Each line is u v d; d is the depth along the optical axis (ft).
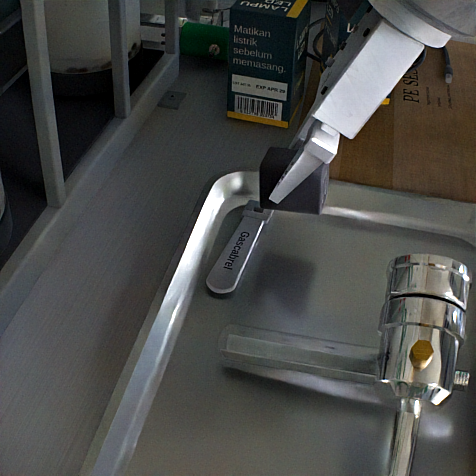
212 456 1.367
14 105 2.123
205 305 1.674
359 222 1.918
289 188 1.662
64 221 1.803
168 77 2.389
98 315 1.641
